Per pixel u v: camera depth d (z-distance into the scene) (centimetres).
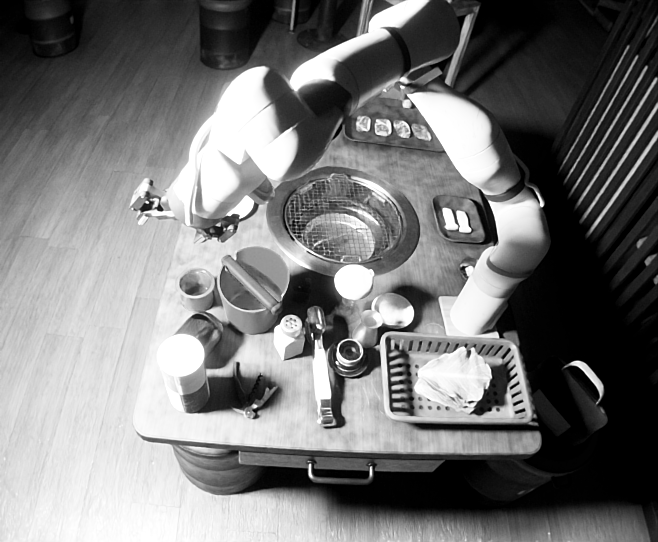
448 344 105.8
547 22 441.0
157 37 317.4
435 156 147.9
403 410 94.4
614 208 194.7
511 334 109.7
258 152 43.0
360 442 89.6
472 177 76.6
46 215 205.7
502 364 103.4
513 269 88.9
